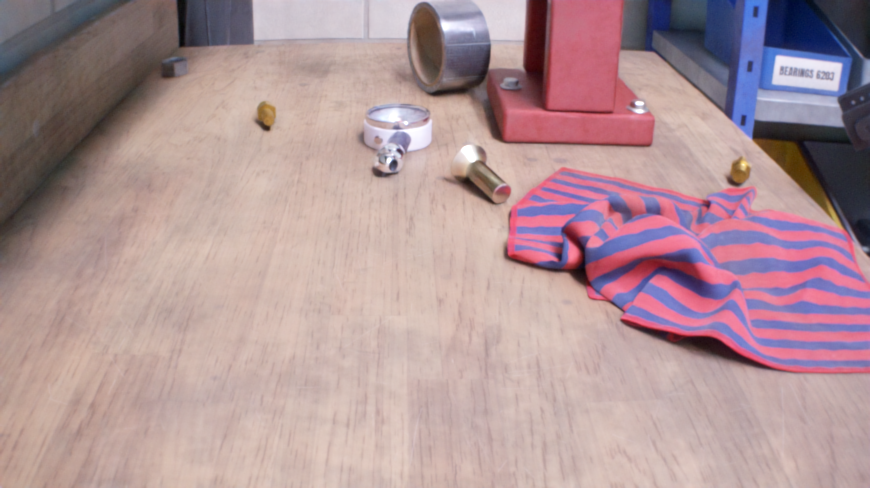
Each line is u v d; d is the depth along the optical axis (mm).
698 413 391
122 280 493
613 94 709
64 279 491
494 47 1060
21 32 623
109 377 402
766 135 1575
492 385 412
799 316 471
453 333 454
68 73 676
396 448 367
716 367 426
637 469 355
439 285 501
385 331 454
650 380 416
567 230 525
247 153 693
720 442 370
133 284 489
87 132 736
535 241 545
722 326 431
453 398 401
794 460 355
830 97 1107
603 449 368
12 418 364
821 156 1471
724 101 1108
